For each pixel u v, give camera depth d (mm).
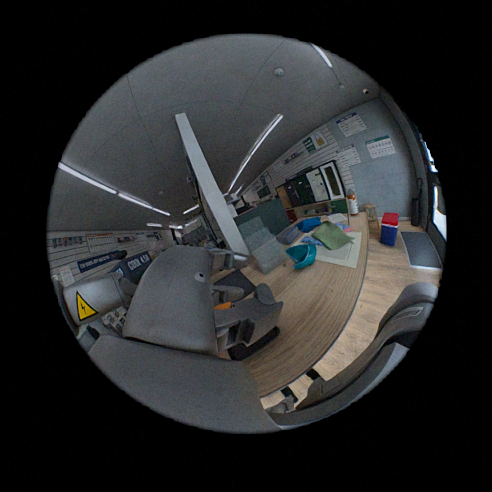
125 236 1255
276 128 1026
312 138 1218
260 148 1636
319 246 310
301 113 610
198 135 738
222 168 1950
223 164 1792
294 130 1102
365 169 665
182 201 2509
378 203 686
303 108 491
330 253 244
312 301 152
